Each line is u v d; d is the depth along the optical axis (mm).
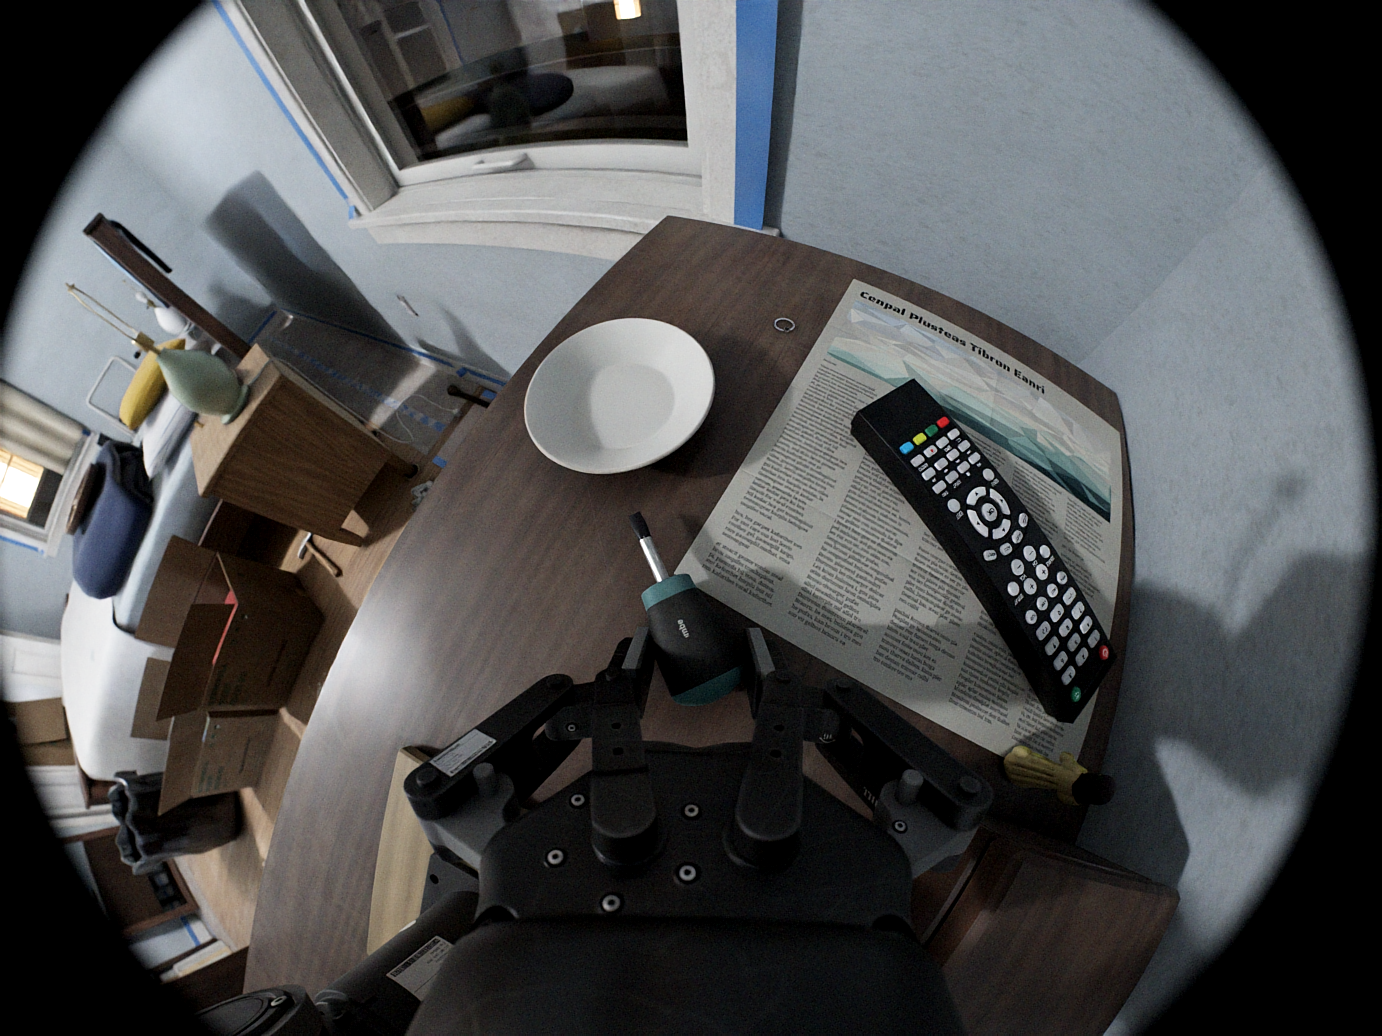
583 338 204
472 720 154
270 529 1186
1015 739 128
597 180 433
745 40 170
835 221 310
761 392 206
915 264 305
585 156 413
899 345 213
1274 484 60
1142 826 76
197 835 487
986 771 126
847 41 150
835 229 318
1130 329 193
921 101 168
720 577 171
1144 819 78
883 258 320
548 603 173
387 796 140
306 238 761
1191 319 121
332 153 402
